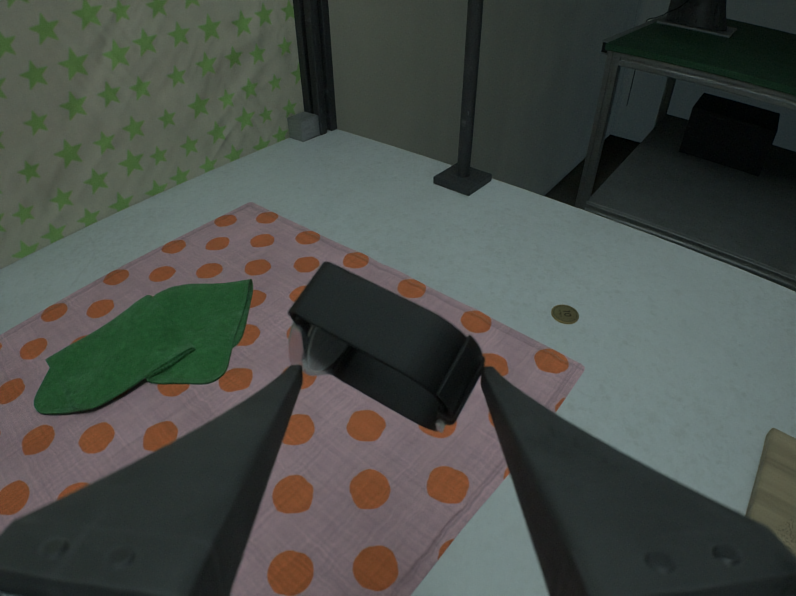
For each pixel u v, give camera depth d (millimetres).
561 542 79
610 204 1815
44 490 318
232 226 594
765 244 1605
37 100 498
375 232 579
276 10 691
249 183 686
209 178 703
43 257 554
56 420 368
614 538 76
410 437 359
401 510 315
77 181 574
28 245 555
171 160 667
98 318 465
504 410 127
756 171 2035
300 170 715
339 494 324
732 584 64
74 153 557
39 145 520
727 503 307
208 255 546
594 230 579
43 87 497
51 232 573
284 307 472
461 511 313
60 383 390
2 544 70
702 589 64
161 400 385
